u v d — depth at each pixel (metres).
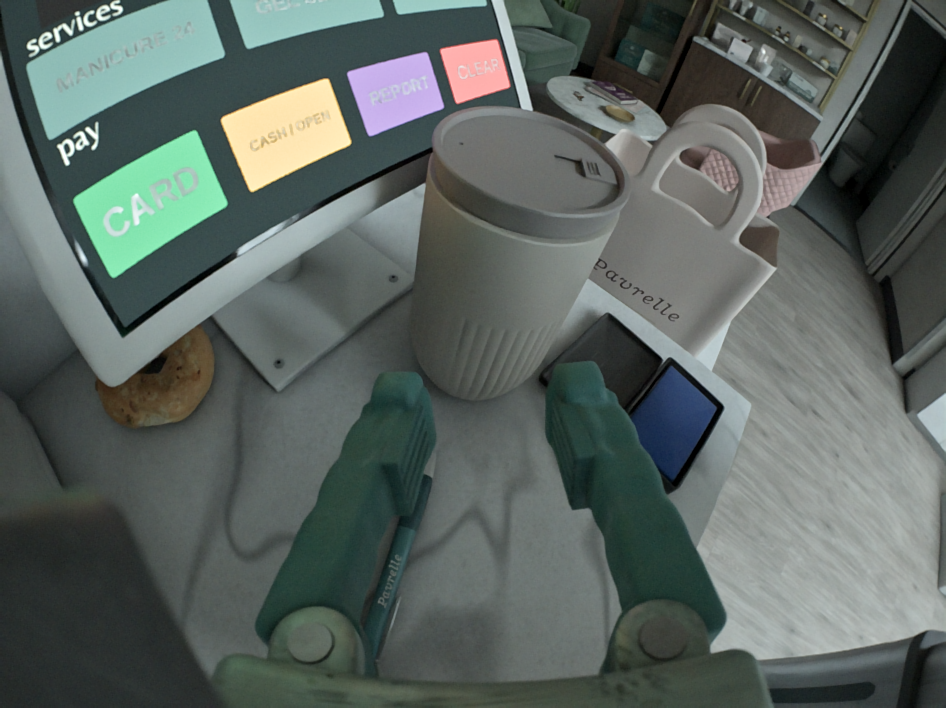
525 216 0.145
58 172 0.086
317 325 0.284
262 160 0.139
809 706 0.258
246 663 0.052
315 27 0.136
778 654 0.934
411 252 0.345
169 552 0.190
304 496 0.227
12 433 0.153
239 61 0.121
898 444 1.527
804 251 2.310
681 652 0.058
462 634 0.199
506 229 0.155
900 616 0.985
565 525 0.242
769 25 1.967
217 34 0.110
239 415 0.245
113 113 0.094
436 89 0.188
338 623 0.071
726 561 1.116
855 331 1.960
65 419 0.212
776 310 1.859
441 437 0.262
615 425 0.122
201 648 0.165
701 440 0.281
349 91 0.157
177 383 0.221
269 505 0.220
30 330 0.196
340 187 0.167
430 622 0.200
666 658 0.057
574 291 0.190
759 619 1.006
